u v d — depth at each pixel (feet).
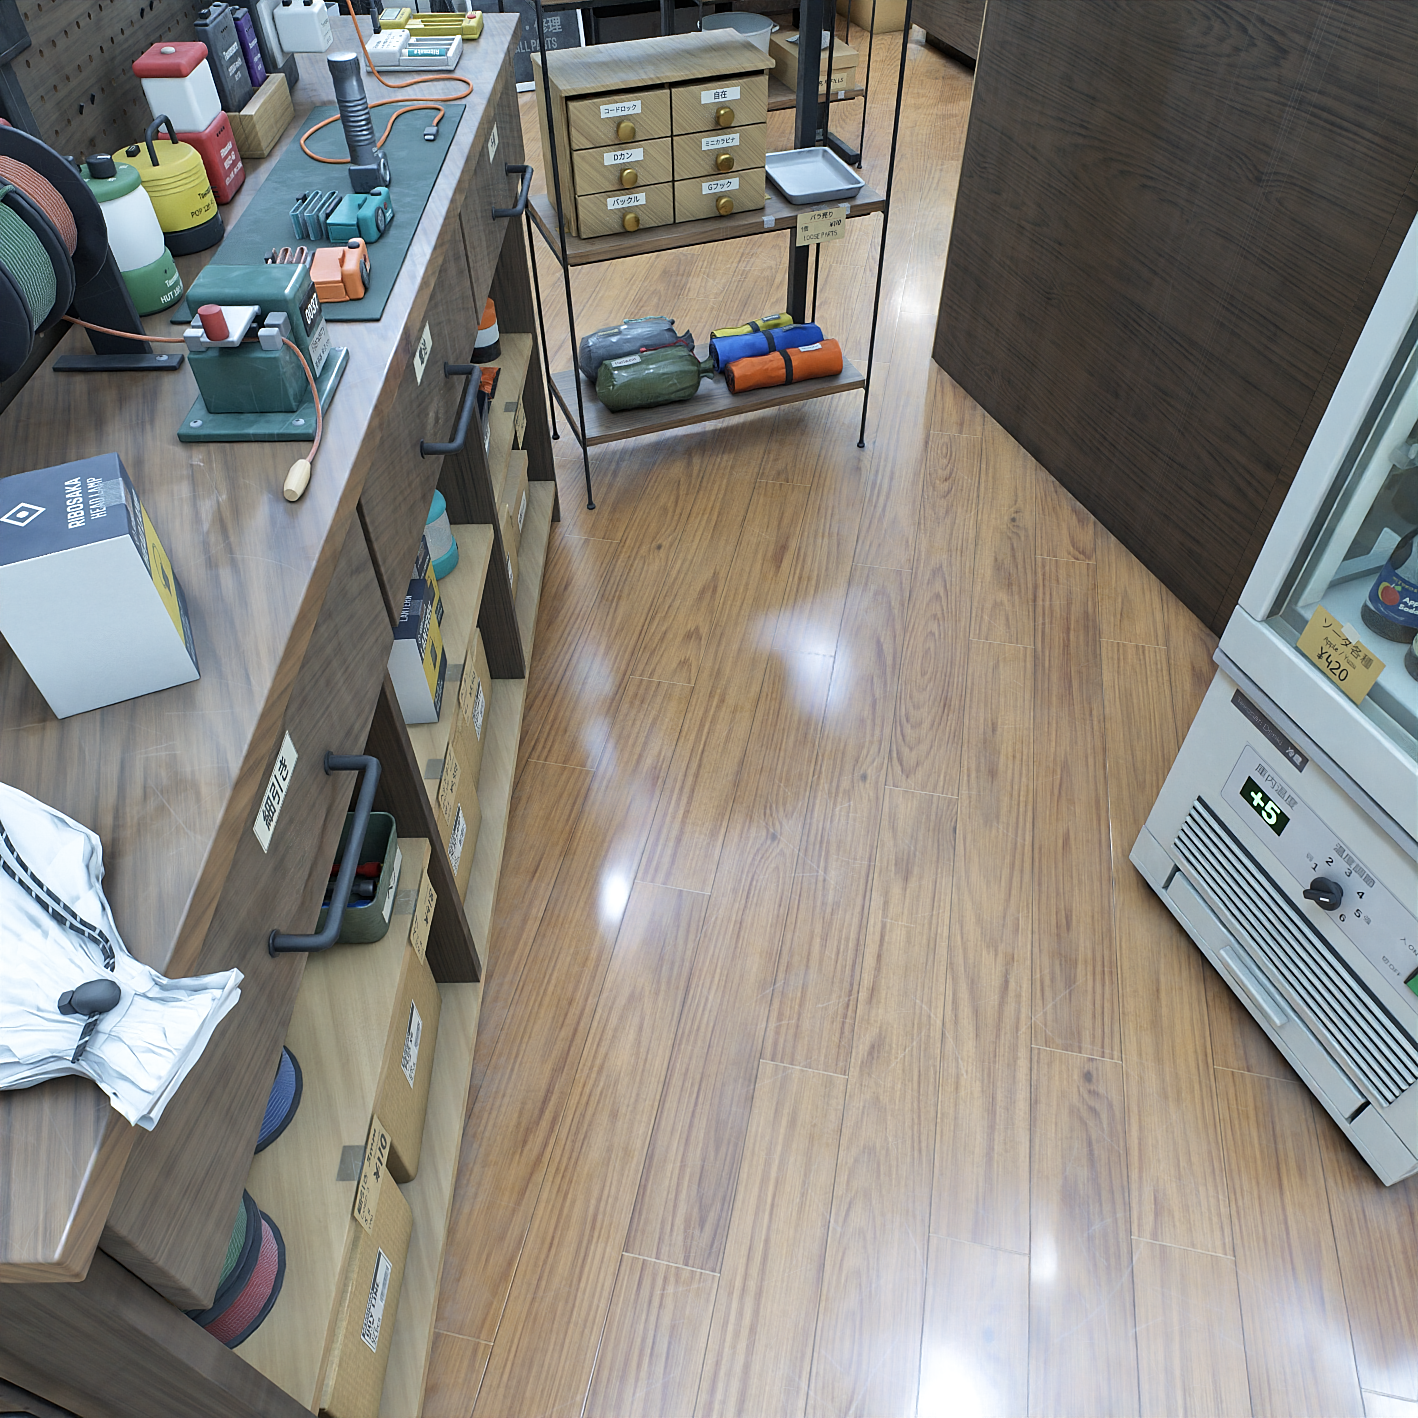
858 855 4.715
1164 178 5.142
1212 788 3.945
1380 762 3.138
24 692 1.856
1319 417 4.675
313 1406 2.334
